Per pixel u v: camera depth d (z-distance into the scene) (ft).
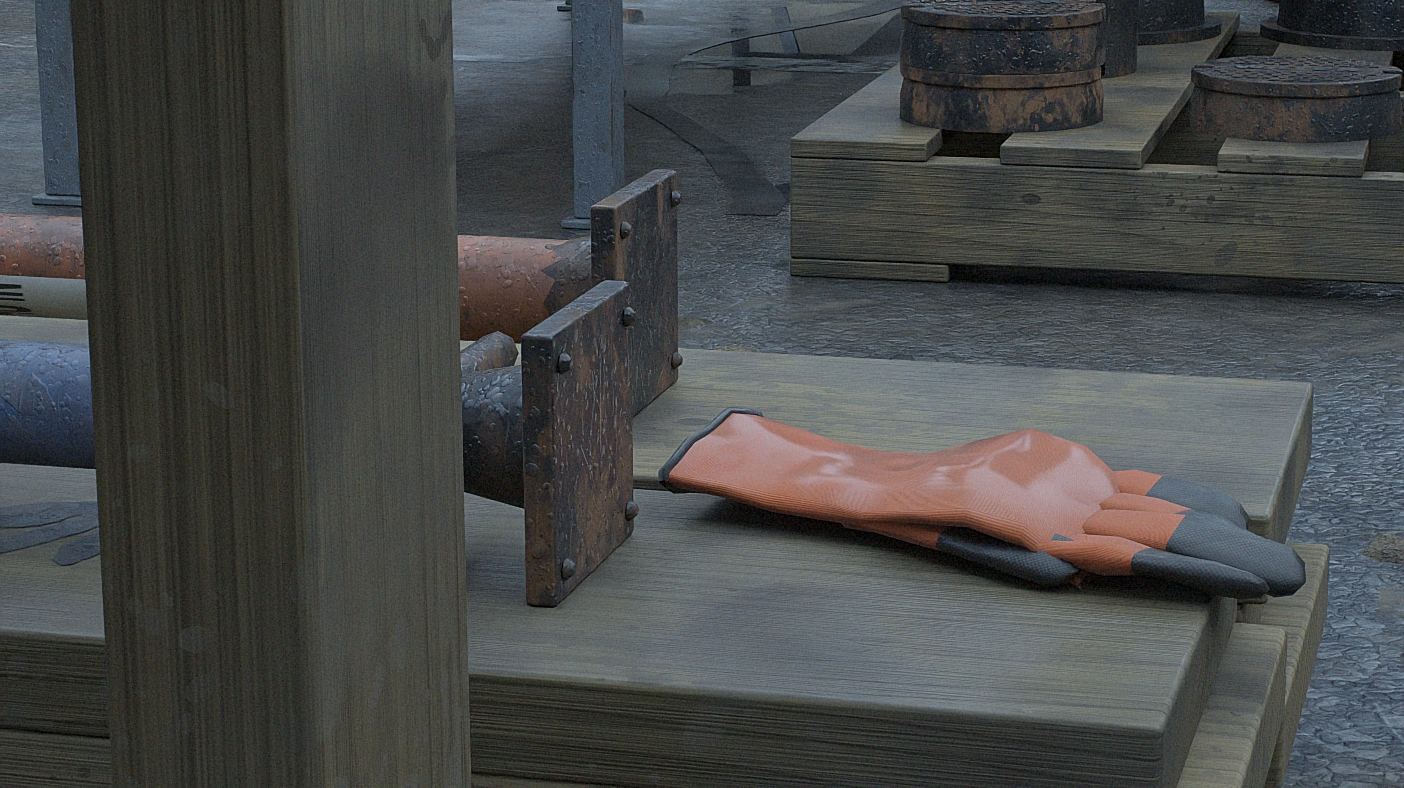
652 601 3.659
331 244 1.922
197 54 1.862
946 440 4.389
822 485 3.919
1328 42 10.638
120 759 1.989
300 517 1.917
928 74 8.918
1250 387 4.692
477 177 10.533
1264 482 4.163
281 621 1.936
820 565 3.798
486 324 4.563
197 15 1.856
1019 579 3.738
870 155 8.730
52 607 3.646
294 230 1.874
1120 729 3.240
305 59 1.864
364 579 2.010
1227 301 8.507
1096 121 9.001
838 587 3.710
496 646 3.497
